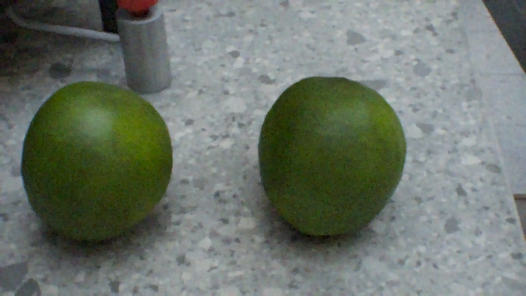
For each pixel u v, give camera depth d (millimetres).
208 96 488
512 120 1846
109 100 366
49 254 391
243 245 394
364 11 562
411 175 431
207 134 460
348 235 398
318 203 361
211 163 441
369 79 499
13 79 505
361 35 538
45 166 355
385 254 388
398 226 402
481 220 404
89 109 359
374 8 565
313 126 355
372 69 507
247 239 397
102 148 353
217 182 429
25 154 365
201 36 540
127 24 460
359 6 567
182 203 417
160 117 384
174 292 372
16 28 552
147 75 482
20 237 400
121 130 358
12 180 433
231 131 462
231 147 451
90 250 393
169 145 381
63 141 353
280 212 380
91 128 354
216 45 532
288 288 372
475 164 437
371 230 400
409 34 538
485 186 423
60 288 375
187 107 480
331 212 363
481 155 442
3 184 430
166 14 563
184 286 374
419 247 391
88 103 361
